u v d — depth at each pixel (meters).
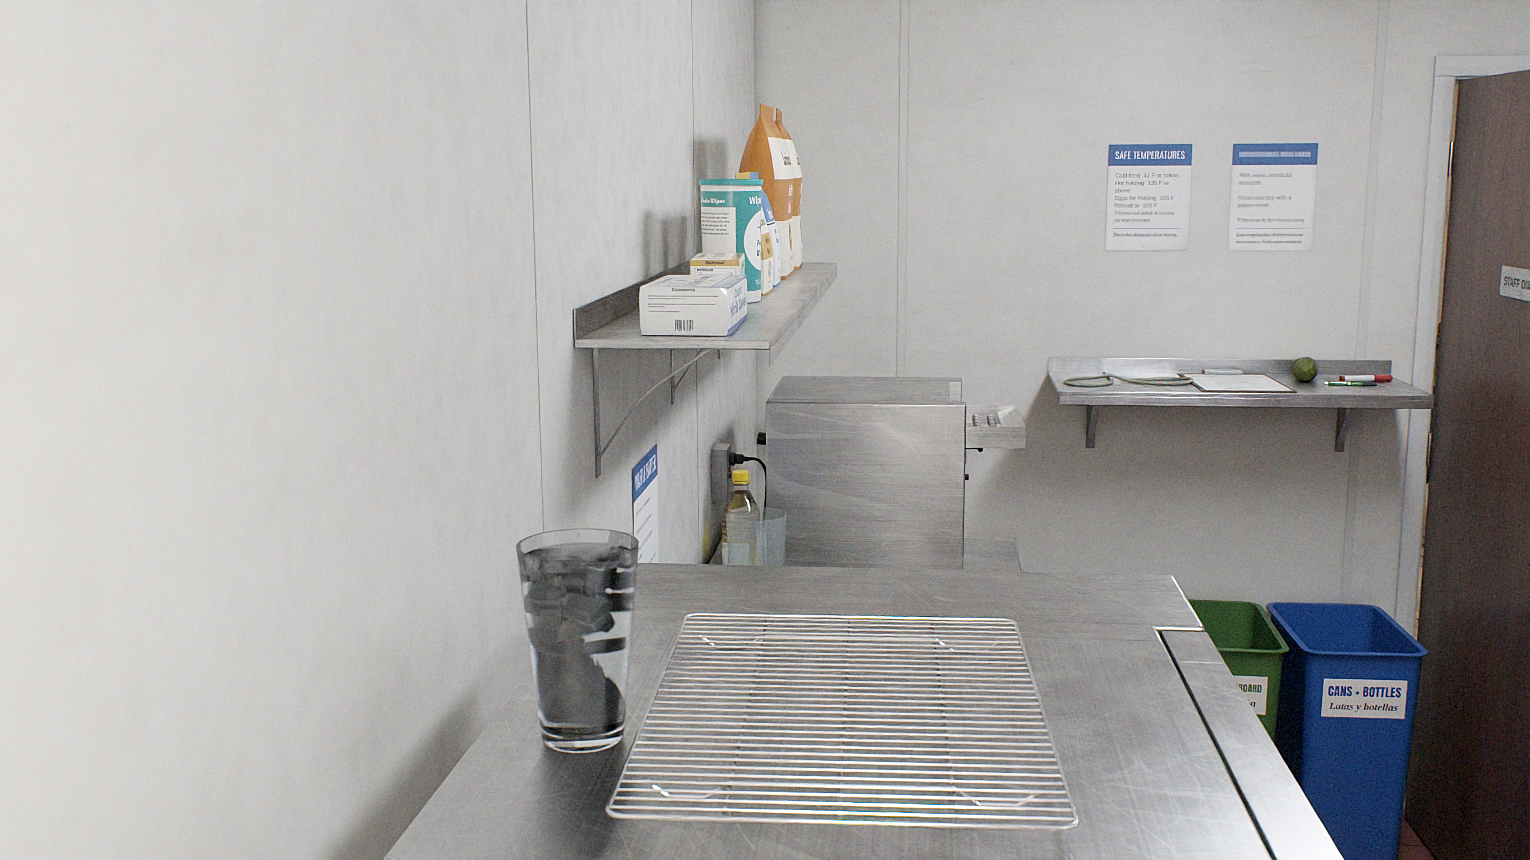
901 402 3.045
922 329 3.983
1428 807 3.870
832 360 4.024
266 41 1.006
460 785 0.990
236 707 0.975
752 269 2.377
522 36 1.647
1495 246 3.468
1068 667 1.214
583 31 1.941
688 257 2.840
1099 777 0.997
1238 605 3.987
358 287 1.176
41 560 0.756
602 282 2.077
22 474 0.739
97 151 0.802
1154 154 3.836
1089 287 3.915
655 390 2.504
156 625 0.871
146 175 0.853
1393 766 3.630
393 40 1.247
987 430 3.057
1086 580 1.466
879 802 0.960
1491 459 3.475
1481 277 3.552
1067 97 3.837
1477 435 3.565
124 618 0.835
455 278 1.421
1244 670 3.618
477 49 1.481
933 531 3.069
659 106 2.506
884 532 3.081
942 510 3.060
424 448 1.338
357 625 1.184
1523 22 3.686
